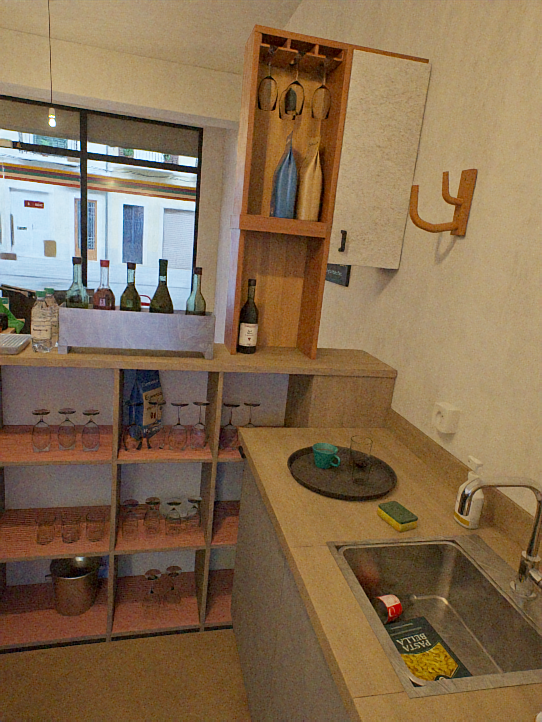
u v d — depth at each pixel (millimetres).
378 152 1892
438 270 1759
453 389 1647
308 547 1215
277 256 2130
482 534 1353
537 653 1025
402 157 1918
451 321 1672
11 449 1842
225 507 2308
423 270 1855
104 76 5070
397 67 1830
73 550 1917
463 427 1589
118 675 1895
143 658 1975
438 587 1326
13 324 4071
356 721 813
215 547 2038
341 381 1974
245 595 1826
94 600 2184
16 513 2118
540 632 1025
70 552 1904
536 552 1103
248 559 1799
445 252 1722
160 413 2098
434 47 1853
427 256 1832
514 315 1389
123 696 1816
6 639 1955
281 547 1384
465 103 1652
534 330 1316
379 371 1992
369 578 1269
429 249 1821
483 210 1536
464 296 1609
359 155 1879
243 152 1858
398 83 1845
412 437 1852
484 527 1389
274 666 1411
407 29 2059
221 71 5296
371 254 1989
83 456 1839
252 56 1746
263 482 1511
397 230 1988
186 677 1911
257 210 2062
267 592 1517
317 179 1910
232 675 1938
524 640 1059
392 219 1972
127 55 5070
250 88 1765
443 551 1300
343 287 2613
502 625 1122
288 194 1900
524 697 871
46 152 6893
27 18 4493
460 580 1268
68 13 4272
